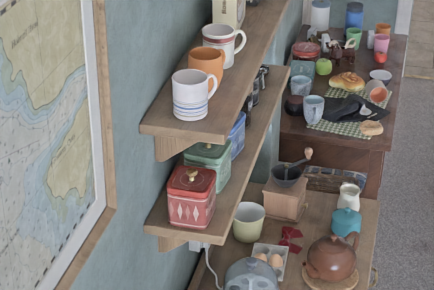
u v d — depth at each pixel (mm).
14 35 1282
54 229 1532
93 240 1709
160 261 2328
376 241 4359
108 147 1728
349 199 2954
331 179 4347
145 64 1962
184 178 2095
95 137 1668
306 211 3024
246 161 2360
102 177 1738
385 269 4173
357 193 2948
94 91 1630
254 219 2924
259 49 2310
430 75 5944
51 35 1411
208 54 2121
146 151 2060
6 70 1271
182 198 2061
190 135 1947
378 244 4338
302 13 4580
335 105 3709
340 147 3547
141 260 2143
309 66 3904
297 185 2968
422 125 5358
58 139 1495
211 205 2111
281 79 2780
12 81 1294
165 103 2049
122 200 1927
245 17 2492
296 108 3605
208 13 2497
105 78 1652
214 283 2694
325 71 3946
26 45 1325
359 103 3694
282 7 2558
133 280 2098
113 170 1760
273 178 2937
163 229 2101
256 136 2474
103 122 1686
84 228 1675
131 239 2035
